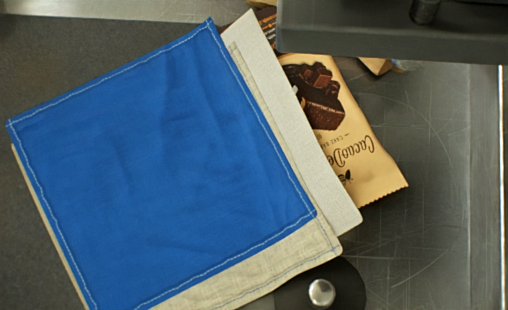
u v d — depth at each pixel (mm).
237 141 690
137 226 673
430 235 675
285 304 654
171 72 710
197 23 727
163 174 685
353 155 668
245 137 689
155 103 702
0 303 661
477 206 654
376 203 683
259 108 683
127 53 720
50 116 702
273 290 664
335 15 400
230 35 700
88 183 683
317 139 672
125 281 660
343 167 665
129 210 676
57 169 688
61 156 690
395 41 405
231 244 668
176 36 724
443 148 695
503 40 397
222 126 695
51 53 721
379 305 659
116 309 655
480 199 645
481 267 628
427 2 377
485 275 615
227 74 700
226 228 671
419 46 408
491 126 625
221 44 703
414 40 402
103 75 713
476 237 650
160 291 658
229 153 689
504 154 599
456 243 673
